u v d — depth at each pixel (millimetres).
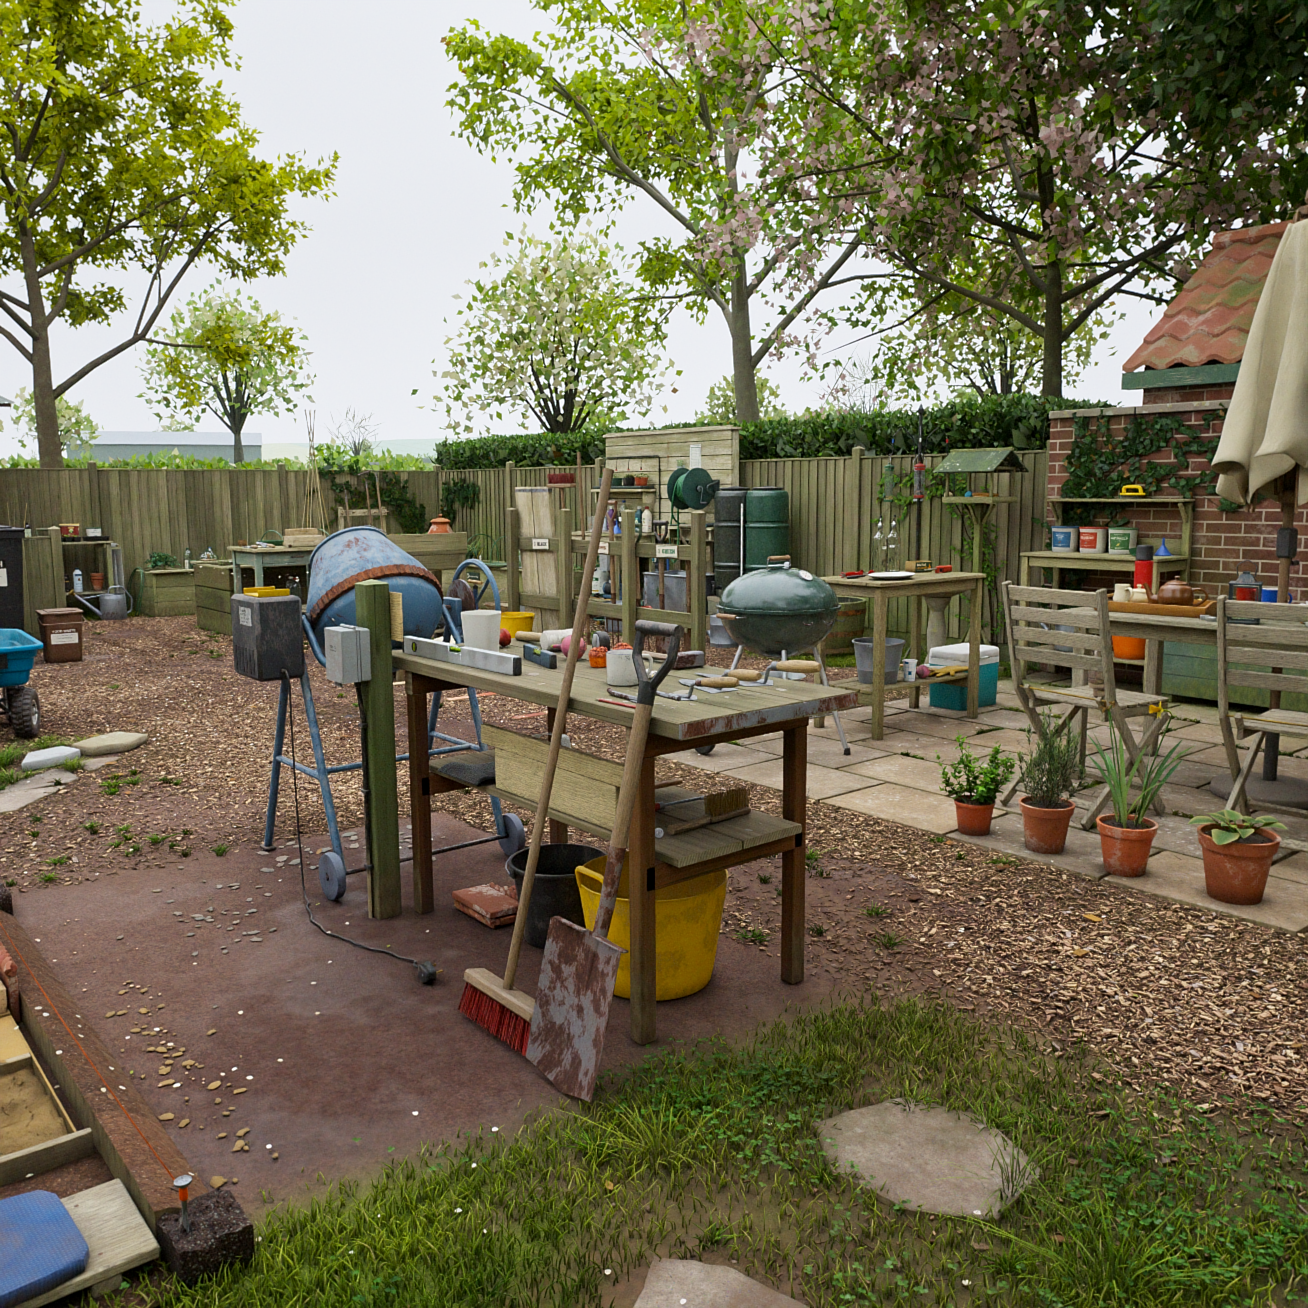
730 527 9491
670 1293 1777
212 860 3908
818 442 9697
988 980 2907
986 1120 2237
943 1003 2771
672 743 2546
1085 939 3184
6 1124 2240
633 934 2568
